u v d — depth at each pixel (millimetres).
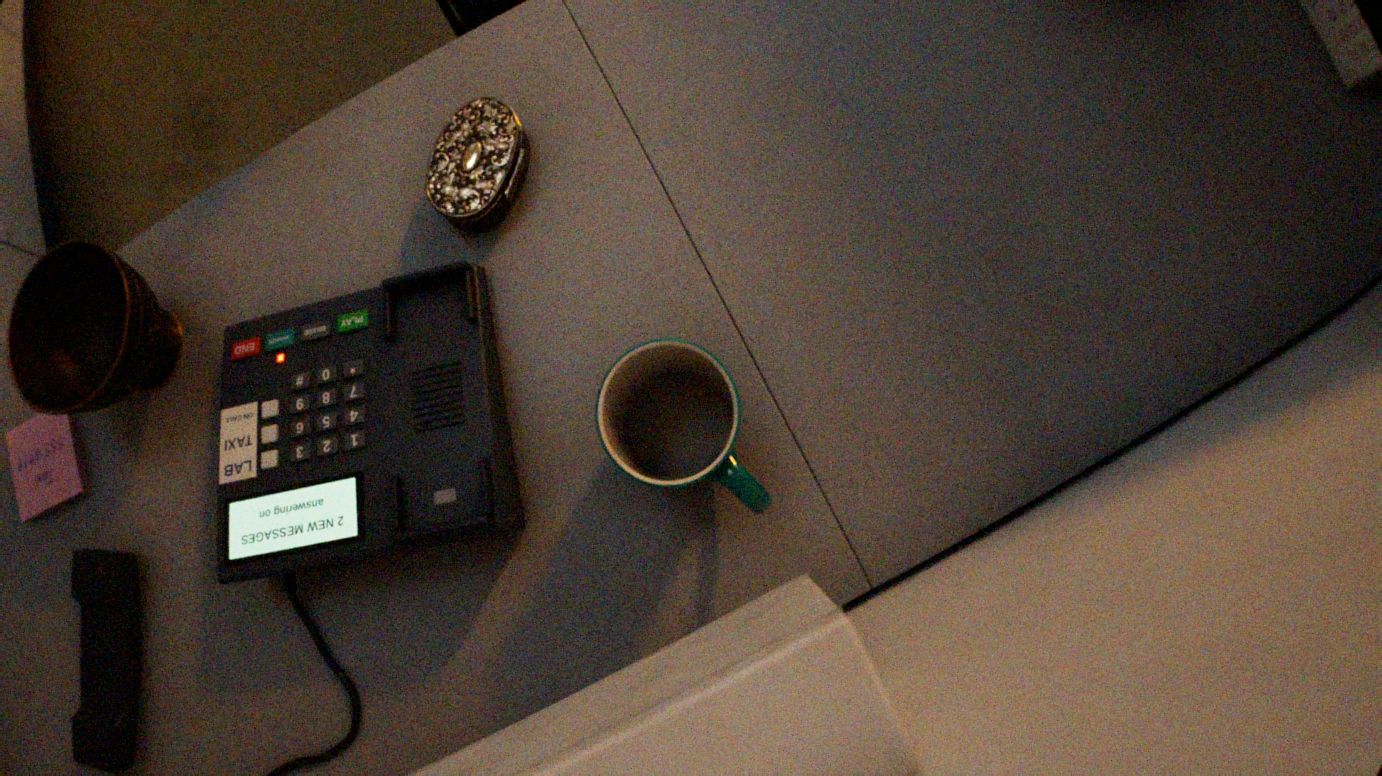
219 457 437
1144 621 217
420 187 488
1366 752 104
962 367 446
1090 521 350
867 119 470
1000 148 461
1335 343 378
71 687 466
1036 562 337
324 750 447
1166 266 443
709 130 477
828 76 475
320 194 494
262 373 451
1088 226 450
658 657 298
